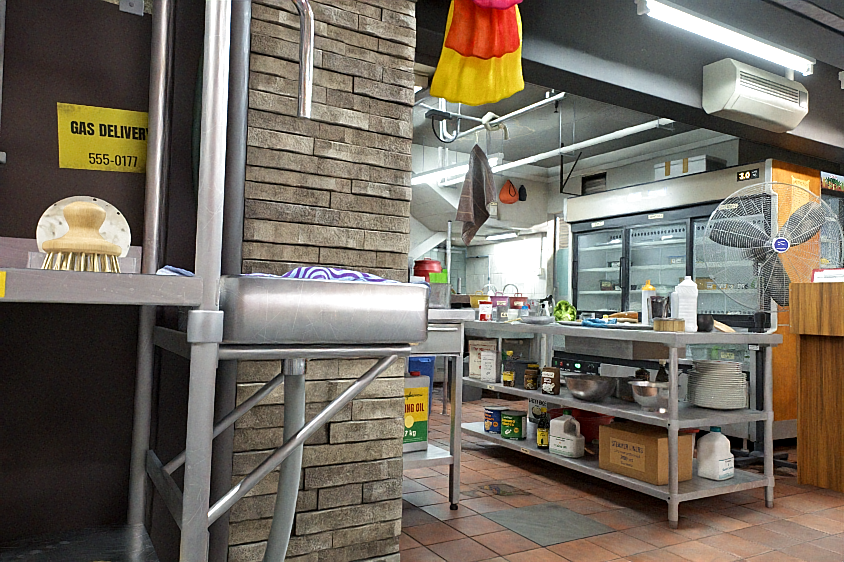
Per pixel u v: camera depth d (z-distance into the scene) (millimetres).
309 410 1173
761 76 3399
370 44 1260
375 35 1265
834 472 3414
